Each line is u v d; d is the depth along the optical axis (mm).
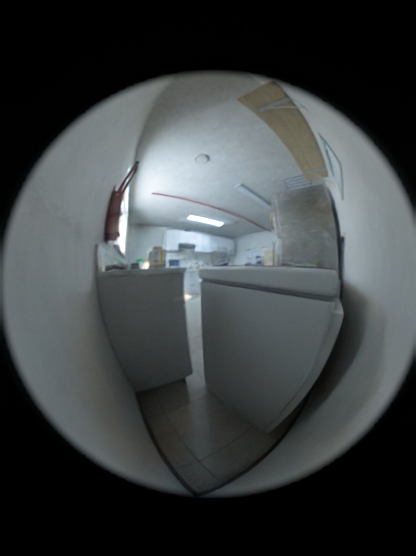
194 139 668
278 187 1478
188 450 202
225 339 504
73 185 87
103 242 501
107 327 433
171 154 861
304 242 920
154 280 574
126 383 435
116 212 509
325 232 727
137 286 524
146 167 988
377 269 97
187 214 2871
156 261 609
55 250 98
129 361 498
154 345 593
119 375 389
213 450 212
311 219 809
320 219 735
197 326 1817
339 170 146
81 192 137
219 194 1952
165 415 433
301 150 298
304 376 222
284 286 289
